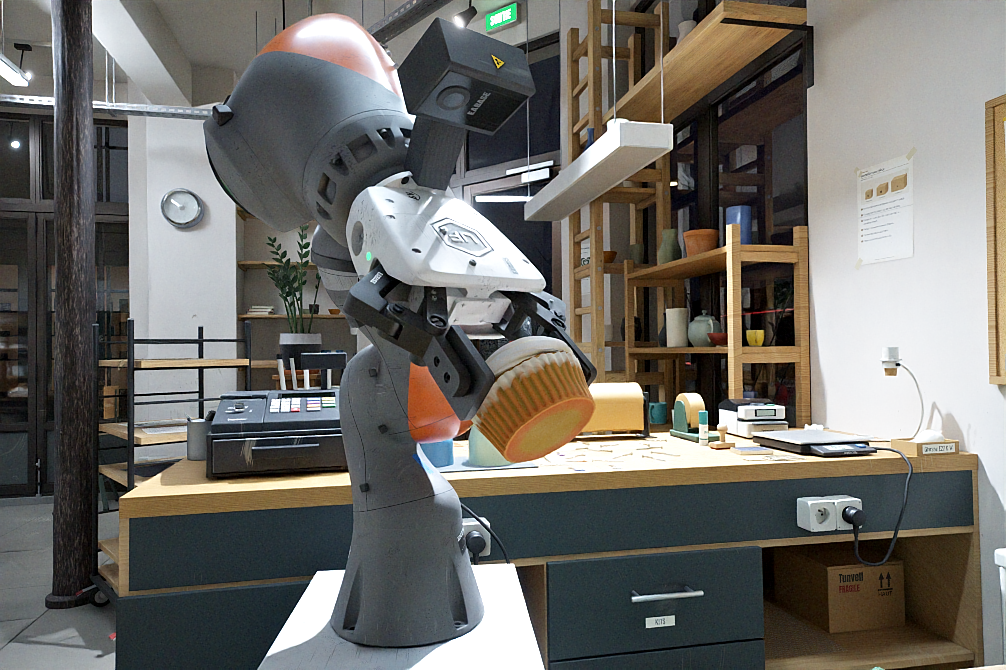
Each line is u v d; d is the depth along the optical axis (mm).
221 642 1307
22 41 4706
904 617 1869
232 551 1331
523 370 331
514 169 4255
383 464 1018
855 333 2120
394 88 476
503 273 389
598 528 1495
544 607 1470
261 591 1324
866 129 2073
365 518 1001
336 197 434
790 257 2319
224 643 1308
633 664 1488
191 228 5100
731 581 1542
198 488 1368
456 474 1483
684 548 1541
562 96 3978
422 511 991
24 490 5394
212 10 4306
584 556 1489
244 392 1716
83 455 3249
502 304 408
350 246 413
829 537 1621
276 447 1456
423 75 374
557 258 4085
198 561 1318
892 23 1977
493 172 4387
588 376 373
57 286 3233
